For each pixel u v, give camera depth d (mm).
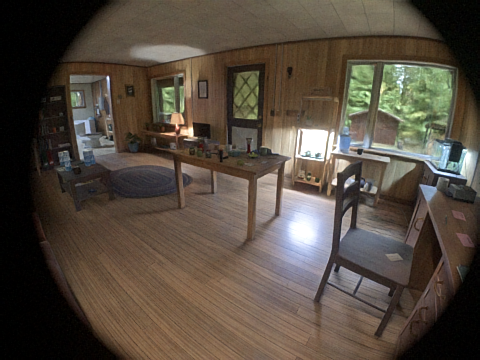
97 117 8208
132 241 1849
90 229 1955
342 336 1088
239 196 2939
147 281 1420
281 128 3660
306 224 2292
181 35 2928
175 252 1757
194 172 3906
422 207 1404
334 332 1115
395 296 963
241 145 4268
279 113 3561
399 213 2588
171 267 1581
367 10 1834
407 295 1342
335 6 1861
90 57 3723
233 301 1322
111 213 2299
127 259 1615
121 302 1218
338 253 1167
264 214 2471
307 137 3441
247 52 3626
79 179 2215
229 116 4235
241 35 2957
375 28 2262
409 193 2795
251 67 3667
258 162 1973
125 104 5118
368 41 2577
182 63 4589
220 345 1031
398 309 1235
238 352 998
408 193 2803
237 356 977
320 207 2705
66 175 2258
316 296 1327
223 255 1759
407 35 2264
